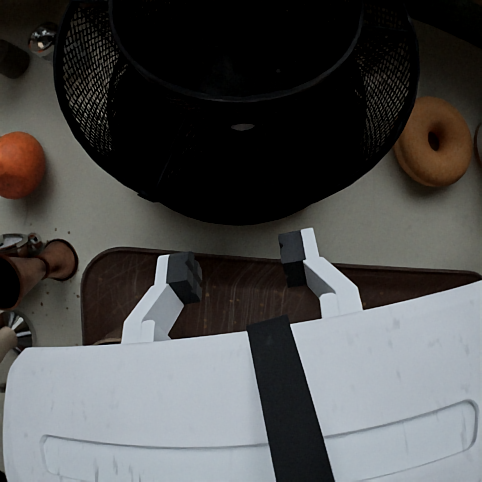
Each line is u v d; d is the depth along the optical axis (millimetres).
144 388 106
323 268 129
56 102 331
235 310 350
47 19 319
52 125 334
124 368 113
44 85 329
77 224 345
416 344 92
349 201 340
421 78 323
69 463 94
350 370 94
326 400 90
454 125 291
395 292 345
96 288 340
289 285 148
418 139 292
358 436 83
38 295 355
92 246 348
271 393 91
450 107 289
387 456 76
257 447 88
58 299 355
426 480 63
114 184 341
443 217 340
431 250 344
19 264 249
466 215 339
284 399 88
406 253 345
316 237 344
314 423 80
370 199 339
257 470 84
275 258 347
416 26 316
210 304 349
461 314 93
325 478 66
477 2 252
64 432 100
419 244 344
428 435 76
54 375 116
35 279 272
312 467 70
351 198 339
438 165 294
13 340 331
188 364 109
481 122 314
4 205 344
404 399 83
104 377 112
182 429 95
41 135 335
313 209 341
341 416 86
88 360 118
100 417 102
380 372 91
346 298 118
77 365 117
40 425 103
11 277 274
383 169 336
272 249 346
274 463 74
